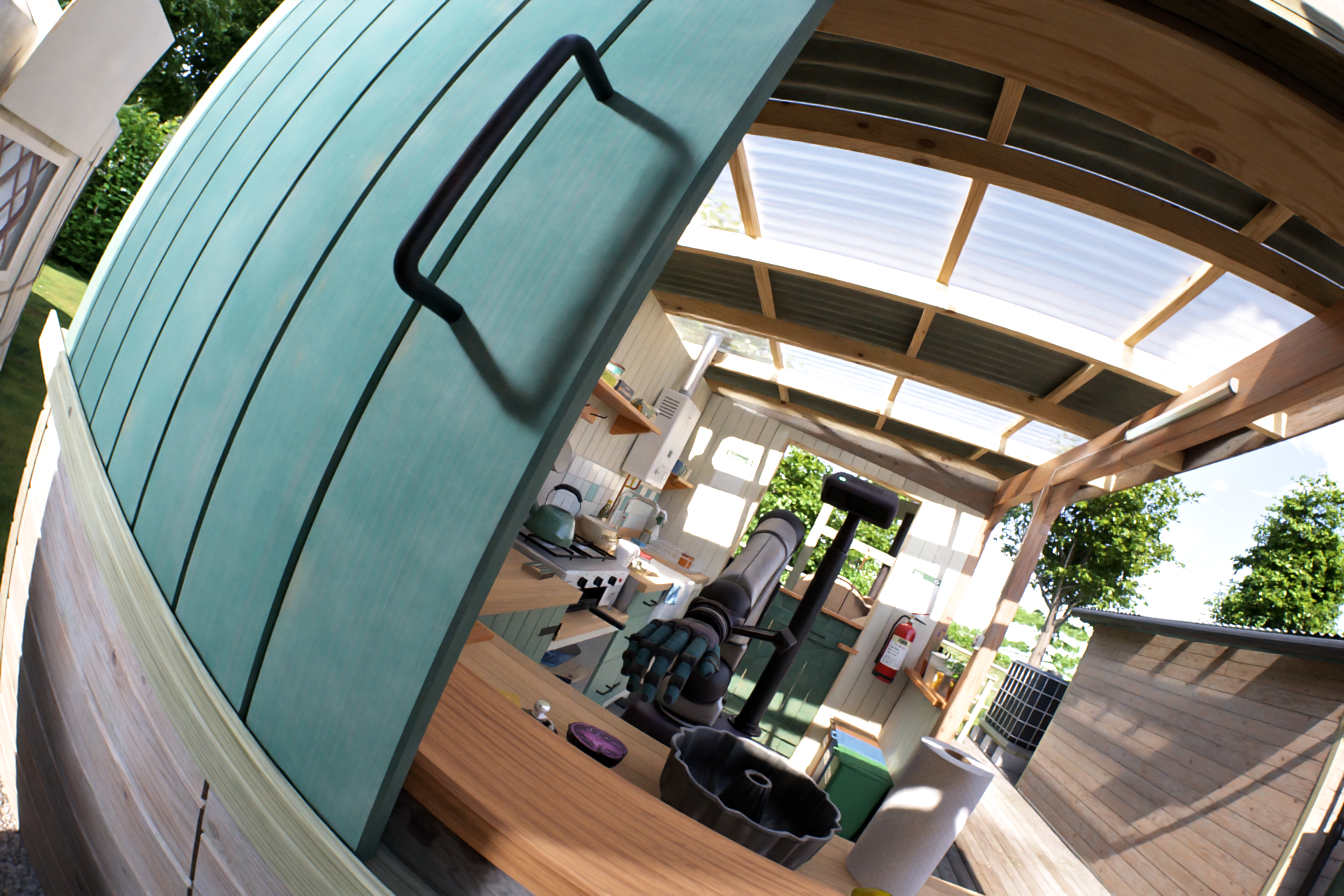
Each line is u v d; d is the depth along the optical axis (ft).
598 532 7.981
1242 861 4.845
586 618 6.020
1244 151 0.845
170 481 0.973
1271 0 0.547
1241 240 2.563
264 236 1.081
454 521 0.734
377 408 0.821
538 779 0.904
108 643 1.130
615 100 0.866
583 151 0.848
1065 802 11.242
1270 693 6.388
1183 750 8.077
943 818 1.862
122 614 0.869
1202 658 8.999
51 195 3.893
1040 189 3.072
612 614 6.748
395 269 0.681
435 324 0.830
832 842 2.233
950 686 7.603
